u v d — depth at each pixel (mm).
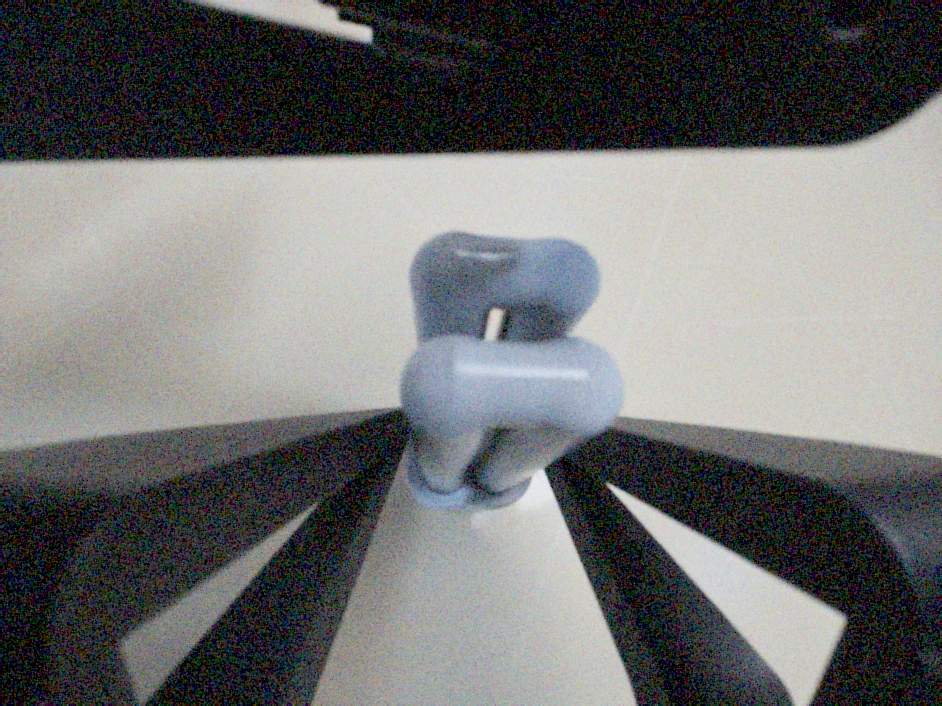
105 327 138
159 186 171
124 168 173
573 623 112
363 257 165
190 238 160
